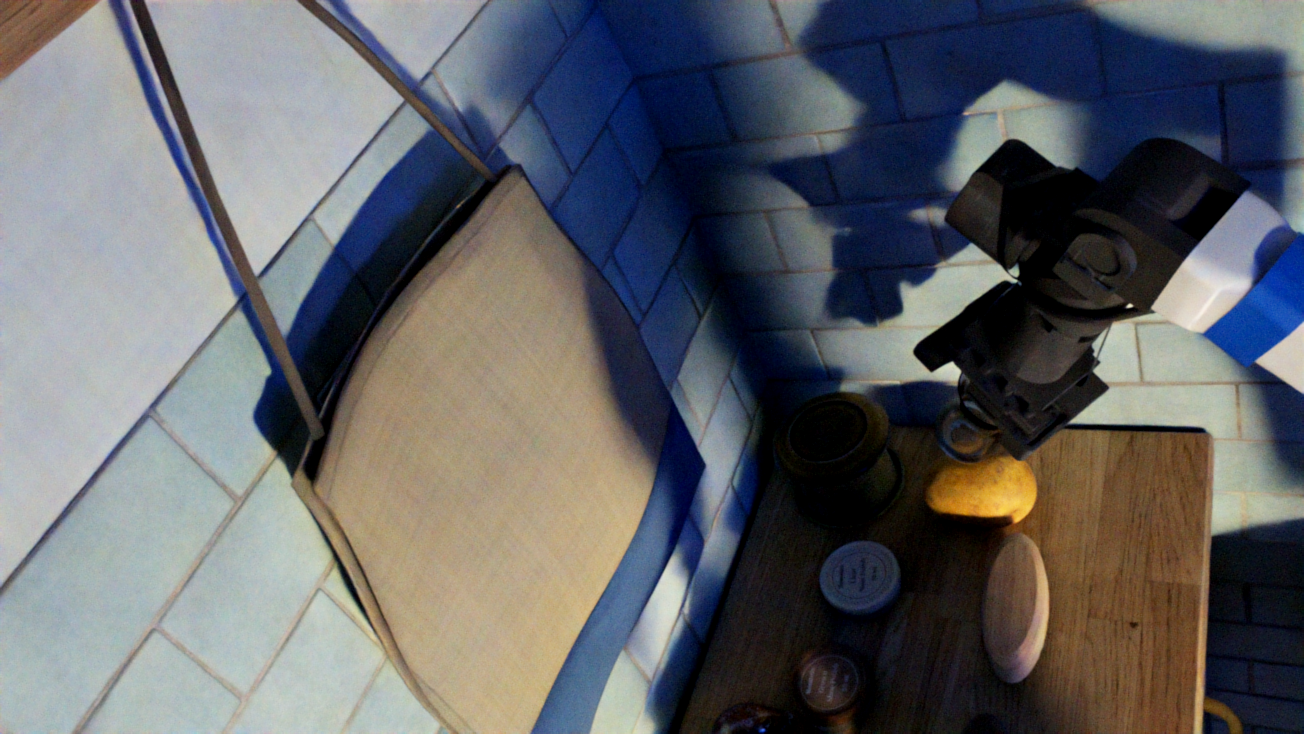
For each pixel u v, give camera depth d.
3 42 0.462
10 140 0.484
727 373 1.094
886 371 1.093
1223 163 0.792
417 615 0.609
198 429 0.562
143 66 0.541
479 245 0.647
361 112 0.669
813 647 0.953
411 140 0.701
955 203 0.673
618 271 0.916
